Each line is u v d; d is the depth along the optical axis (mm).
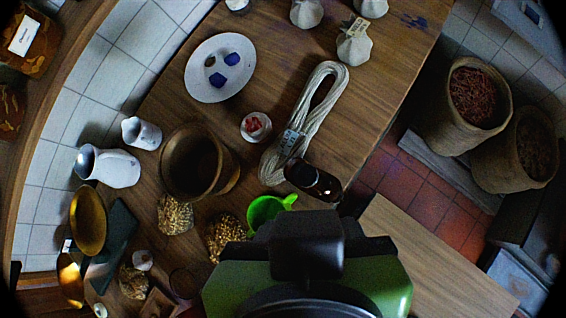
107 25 500
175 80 703
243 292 105
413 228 477
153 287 586
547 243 660
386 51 571
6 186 303
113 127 703
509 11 370
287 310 86
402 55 560
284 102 609
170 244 618
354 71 582
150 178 666
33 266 587
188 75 670
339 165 554
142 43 625
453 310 415
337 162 556
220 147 480
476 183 1080
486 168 945
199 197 473
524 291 828
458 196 1208
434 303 432
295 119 566
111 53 560
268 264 126
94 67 538
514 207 955
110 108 657
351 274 110
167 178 514
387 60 567
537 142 698
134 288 584
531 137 711
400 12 578
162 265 614
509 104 729
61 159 578
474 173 1061
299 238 108
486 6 623
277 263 109
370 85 567
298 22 595
